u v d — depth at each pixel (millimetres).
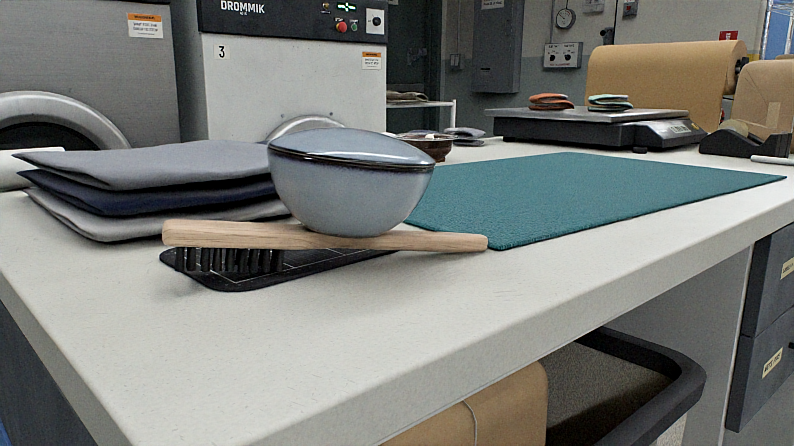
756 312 734
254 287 401
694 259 542
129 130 1865
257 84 2137
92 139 1756
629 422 603
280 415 252
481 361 337
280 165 397
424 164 406
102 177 486
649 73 1593
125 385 276
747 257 722
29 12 1627
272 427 244
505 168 955
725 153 1171
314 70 2292
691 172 926
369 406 280
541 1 3890
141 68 1855
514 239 521
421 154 418
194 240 395
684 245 524
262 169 573
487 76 4203
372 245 451
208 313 362
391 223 419
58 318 353
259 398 266
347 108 2435
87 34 1734
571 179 850
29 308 373
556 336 392
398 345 320
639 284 468
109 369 291
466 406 641
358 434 279
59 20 1679
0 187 745
